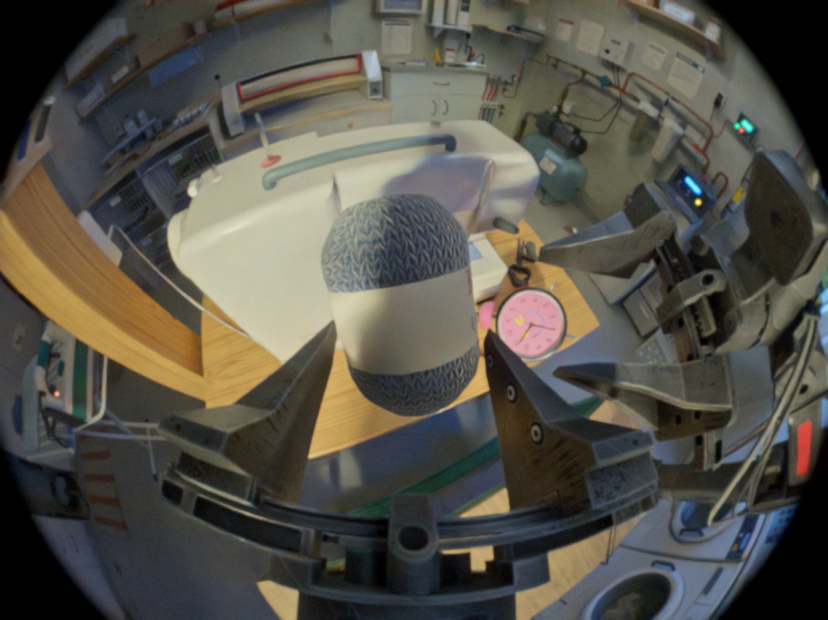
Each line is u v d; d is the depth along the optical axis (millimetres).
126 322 219
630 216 100
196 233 151
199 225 155
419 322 93
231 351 404
